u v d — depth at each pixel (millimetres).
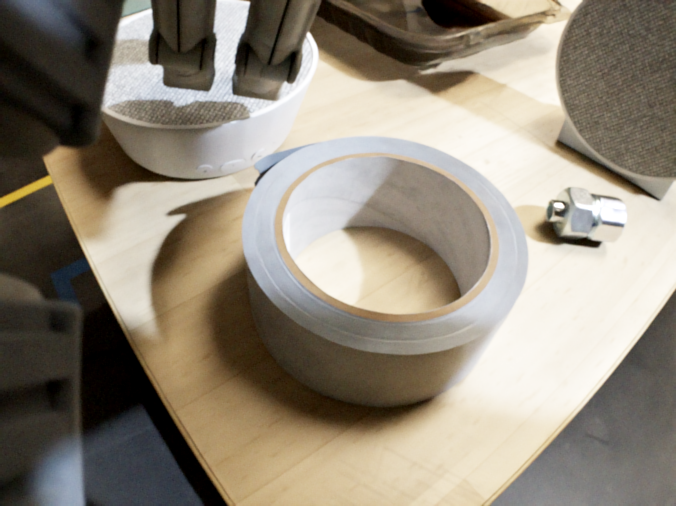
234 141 233
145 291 211
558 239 251
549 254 244
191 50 151
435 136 301
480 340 161
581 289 230
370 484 165
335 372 168
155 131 215
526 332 212
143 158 244
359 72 345
